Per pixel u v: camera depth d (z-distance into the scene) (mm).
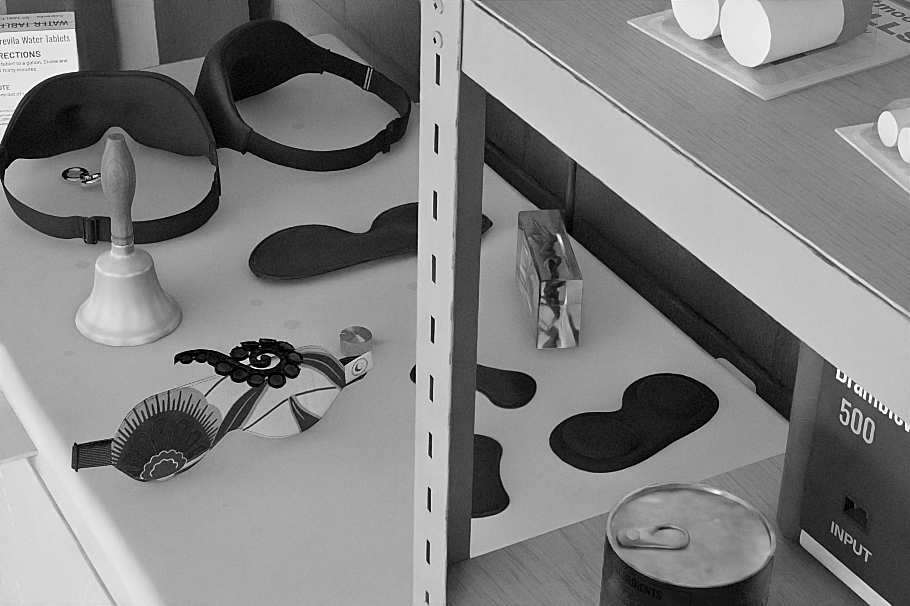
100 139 1759
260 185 1691
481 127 985
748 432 1390
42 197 1663
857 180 748
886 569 1072
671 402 1404
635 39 857
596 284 1562
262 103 1831
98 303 1471
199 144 1695
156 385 1423
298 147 1755
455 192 951
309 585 1234
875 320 679
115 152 1416
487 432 1382
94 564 1310
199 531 1278
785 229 715
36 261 1571
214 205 1634
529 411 1406
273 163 1727
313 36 1966
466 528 1125
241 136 1692
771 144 772
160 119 1719
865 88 819
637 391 1423
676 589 954
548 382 1439
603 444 1358
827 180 747
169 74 1880
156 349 1464
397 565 1253
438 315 1003
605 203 1747
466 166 993
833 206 729
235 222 1634
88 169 1709
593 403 1417
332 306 1523
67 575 1416
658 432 1379
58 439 1364
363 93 1855
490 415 1400
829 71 829
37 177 1693
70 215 1637
